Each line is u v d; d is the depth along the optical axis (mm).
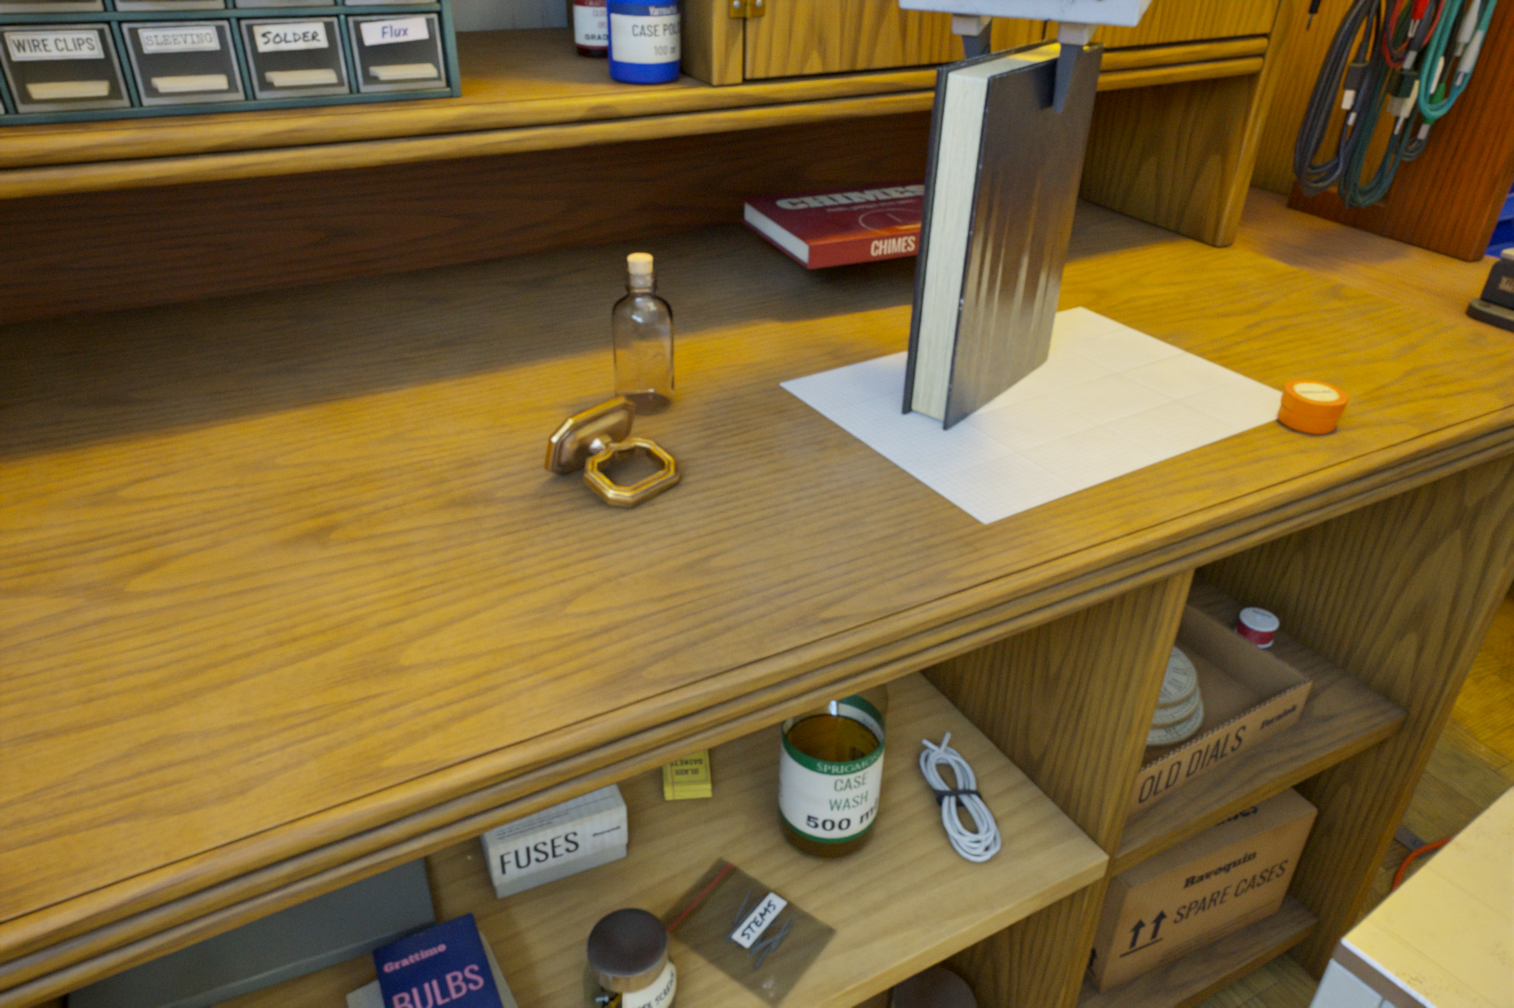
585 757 470
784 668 506
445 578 555
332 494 622
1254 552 1080
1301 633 1055
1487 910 547
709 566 570
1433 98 1047
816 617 535
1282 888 1097
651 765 490
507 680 490
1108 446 693
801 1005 690
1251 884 1059
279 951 700
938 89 617
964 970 1025
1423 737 971
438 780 439
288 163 612
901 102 790
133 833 413
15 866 400
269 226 869
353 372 761
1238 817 1033
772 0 708
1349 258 1084
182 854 405
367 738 457
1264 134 1288
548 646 511
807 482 647
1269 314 897
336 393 732
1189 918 1036
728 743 884
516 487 634
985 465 668
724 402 736
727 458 669
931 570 572
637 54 702
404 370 766
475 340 814
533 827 739
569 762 467
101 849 406
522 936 727
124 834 412
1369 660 999
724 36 704
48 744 451
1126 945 1010
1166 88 1049
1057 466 669
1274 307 911
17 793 429
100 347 785
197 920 412
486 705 476
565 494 628
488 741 457
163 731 459
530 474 647
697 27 716
